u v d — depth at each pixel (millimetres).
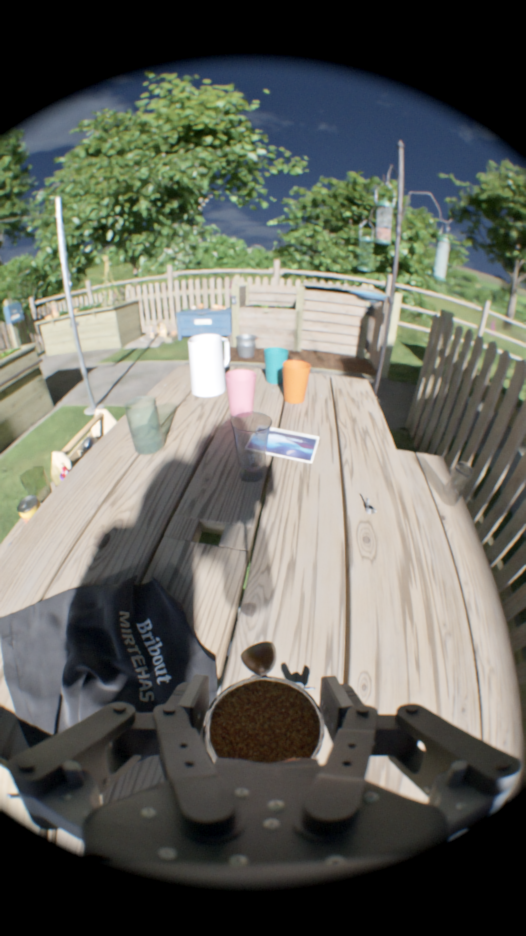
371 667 279
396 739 68
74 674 241
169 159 3328
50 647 280
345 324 3348
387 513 474
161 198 4534
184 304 4255
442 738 52
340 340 3470
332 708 95
